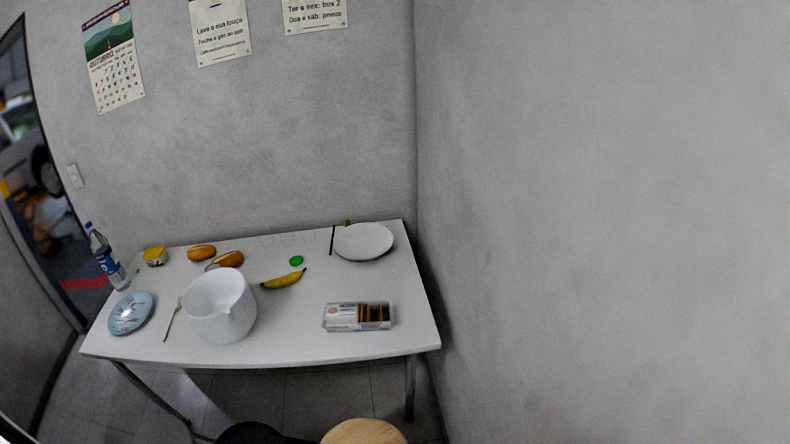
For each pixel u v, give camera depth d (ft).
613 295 0.774
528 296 1.359
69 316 4.601
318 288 3.041
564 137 0.948
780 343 0.174
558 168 1.020
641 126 0.585
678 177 0.492
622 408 0.671
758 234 0.267
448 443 3.370
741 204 0.311
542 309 1.231
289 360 2.316
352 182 3.752
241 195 3.622
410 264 3.279
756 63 0.184
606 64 0.650
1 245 2.655
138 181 3.224
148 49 2.358
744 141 0.277
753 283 0.277
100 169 2.981
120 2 1.891
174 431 2.370
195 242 3.905
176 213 3.598
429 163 3.061
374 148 3.537
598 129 0.763
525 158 1.253
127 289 3.031
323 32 2.703
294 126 3.246
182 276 3.254
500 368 1.732
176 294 2.983
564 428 0.992
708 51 0.301
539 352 1.258
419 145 3.406
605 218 0.797
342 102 3.174
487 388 1.970
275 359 2.322
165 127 2.934
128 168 3.090
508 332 1.606
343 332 2.560
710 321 0.395
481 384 2.099
